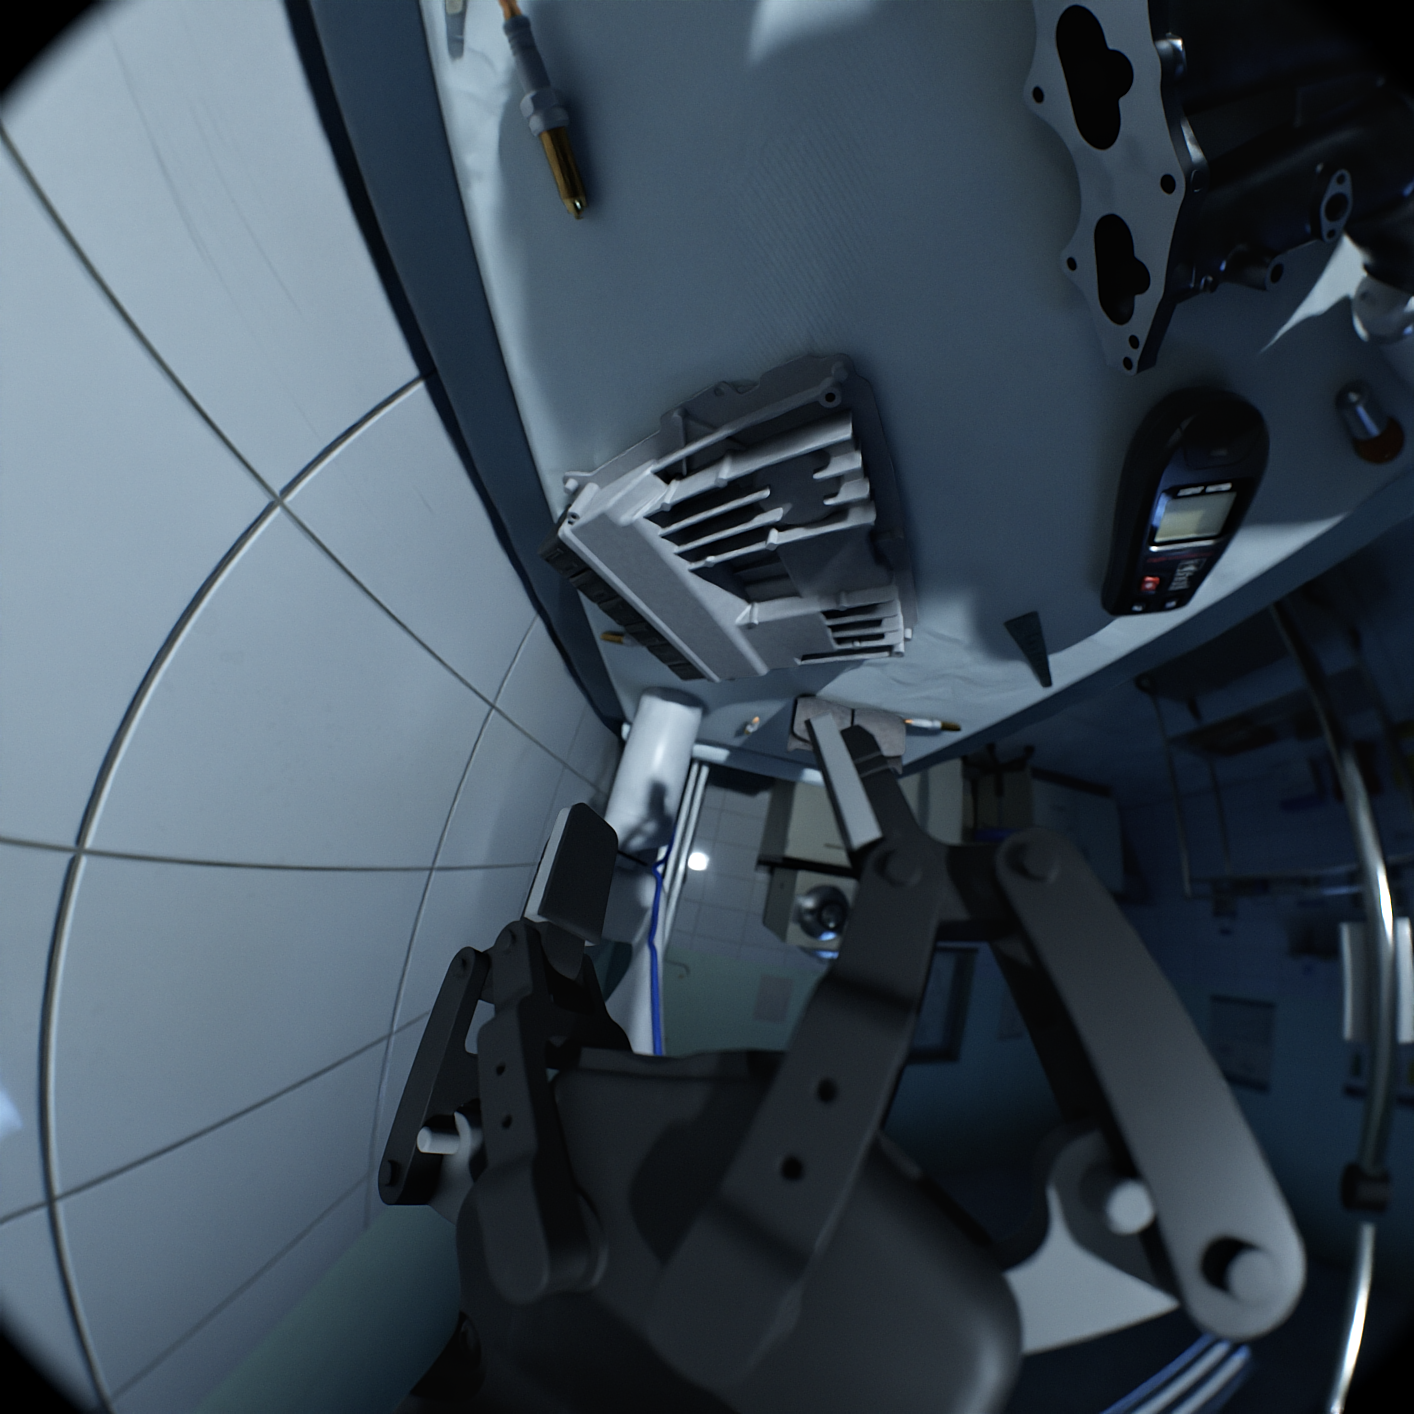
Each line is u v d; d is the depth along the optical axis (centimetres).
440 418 19.7
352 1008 20.1
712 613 24.8
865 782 6.7
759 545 19.0
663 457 17.3
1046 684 27.1
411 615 24.1
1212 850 143.0
